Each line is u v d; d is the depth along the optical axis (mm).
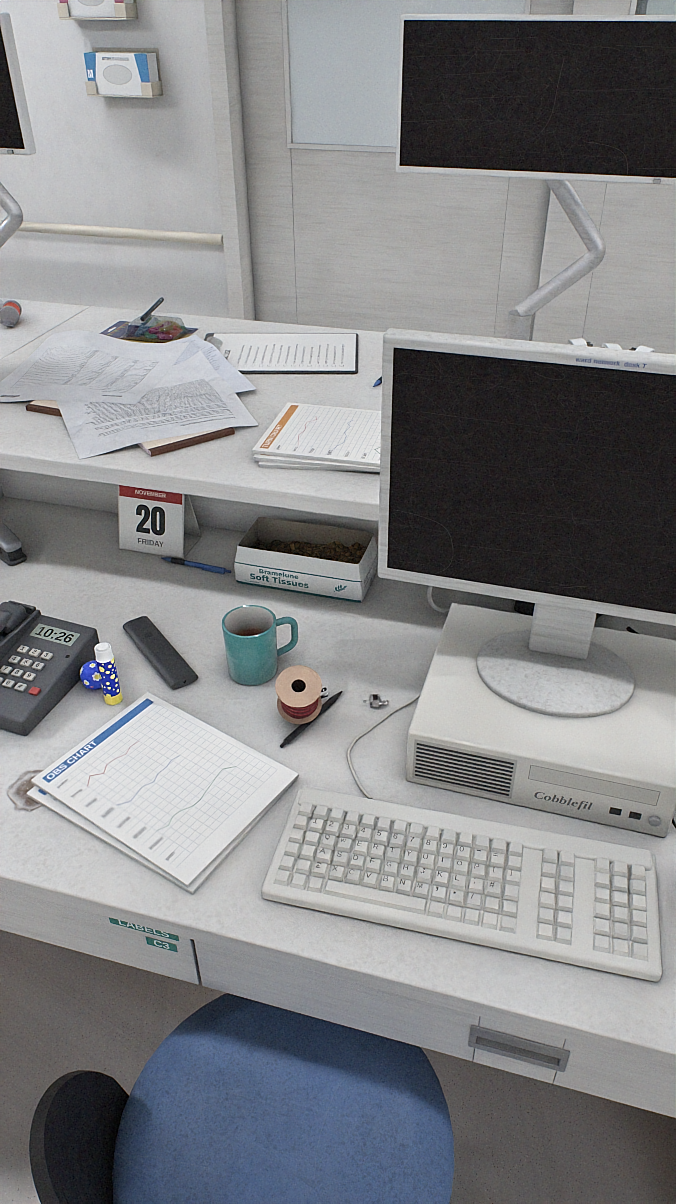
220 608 1451
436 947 942
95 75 2951
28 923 1093
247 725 1223
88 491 1703
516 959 930
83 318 1910
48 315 1928
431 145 1473
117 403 1498
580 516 1000
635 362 885
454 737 1073
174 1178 941
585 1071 932
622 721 1095
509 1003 890
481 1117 1548
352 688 1286
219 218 3191
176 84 2969
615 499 975
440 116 1445
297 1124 985
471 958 931
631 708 1114
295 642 1318
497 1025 929
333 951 938
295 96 2863
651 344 2938
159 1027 1684
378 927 962
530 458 977
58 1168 809
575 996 896
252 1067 1037
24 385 1587
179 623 1417
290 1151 962
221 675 1311
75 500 1726
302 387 1582
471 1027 942
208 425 1425
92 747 1173
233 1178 941
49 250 3454
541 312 2979
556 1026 878
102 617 1432
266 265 3202
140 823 1067
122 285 3452
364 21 2688
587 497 984
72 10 2855
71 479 1698
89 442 1391
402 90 1438
